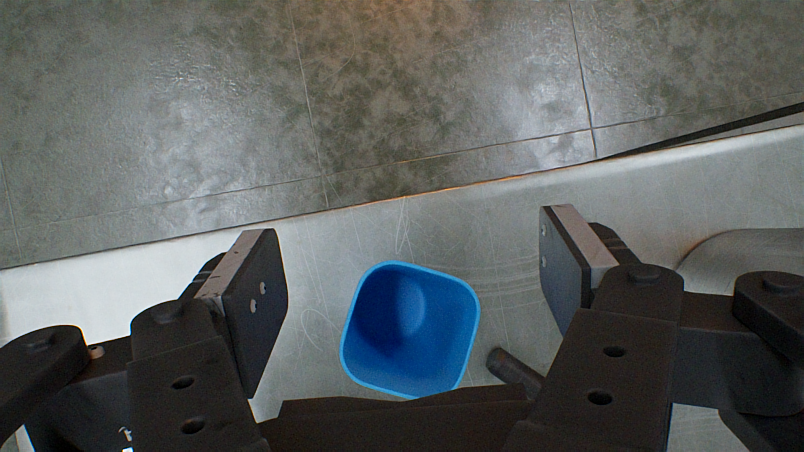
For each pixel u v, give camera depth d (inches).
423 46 49.49
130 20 46.43
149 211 46.76
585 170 15.97
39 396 3.30
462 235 15.55
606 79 51.63
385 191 49.19
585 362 2.63
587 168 15.98
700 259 15.52
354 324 14.08
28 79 45.51
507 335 15.74
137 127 46.58
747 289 3.50
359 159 48.89
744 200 16.60
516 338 15.77
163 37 46.77
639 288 3.62
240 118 47.60
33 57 45.54
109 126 46.31
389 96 49.16
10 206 45.43
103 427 3.69
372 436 2.65
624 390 2.43
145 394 2.70
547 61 50.91
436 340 13.69
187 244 14.64
